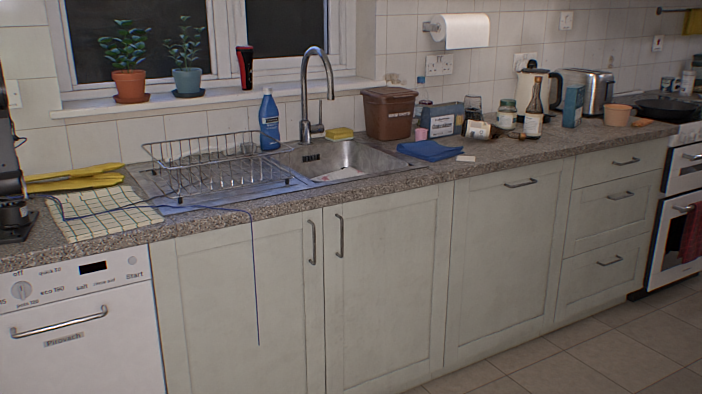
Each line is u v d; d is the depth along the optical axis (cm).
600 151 232.4
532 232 226.4
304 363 187.1
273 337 177.9
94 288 144.4
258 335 168.3
